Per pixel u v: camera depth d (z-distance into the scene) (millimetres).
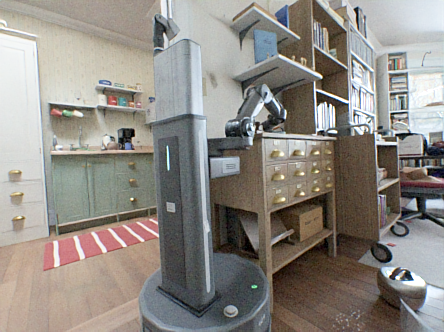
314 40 1653
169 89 722
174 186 705
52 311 1041
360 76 2288
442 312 914
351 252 1519
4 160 1934
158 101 766
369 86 2620
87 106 2649
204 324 625
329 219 1463
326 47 1809
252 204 989
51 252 1736
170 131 707
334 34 2110
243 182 1027
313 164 1245
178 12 1140
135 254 1648
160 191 762
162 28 866
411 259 1372
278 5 1807
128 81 3175
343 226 1481
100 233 2156
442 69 3806
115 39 3040
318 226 1434
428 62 3793
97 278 1324
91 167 2357
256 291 769
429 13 2877
